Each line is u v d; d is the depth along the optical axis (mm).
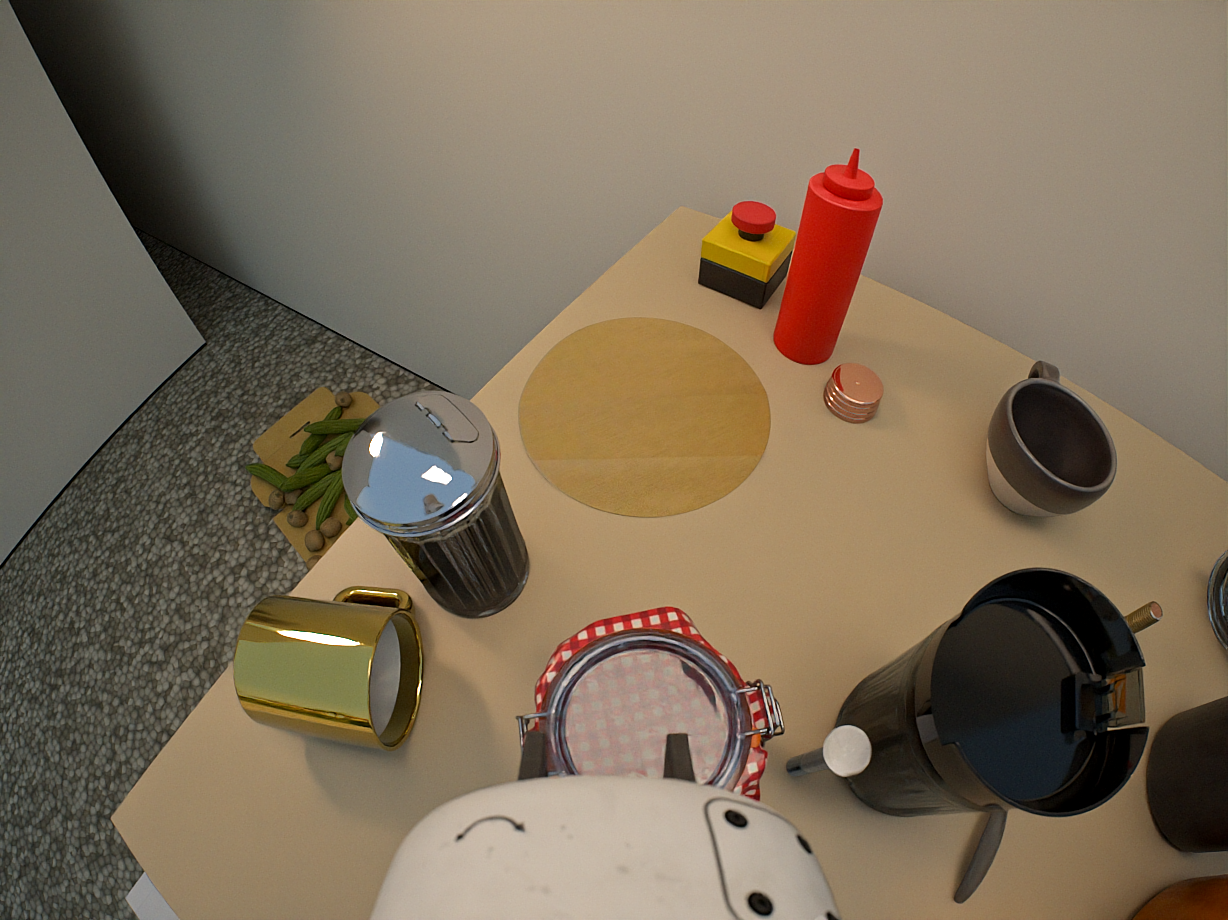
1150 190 334
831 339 450
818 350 457
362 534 396
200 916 242
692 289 530
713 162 605
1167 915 182
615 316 511
